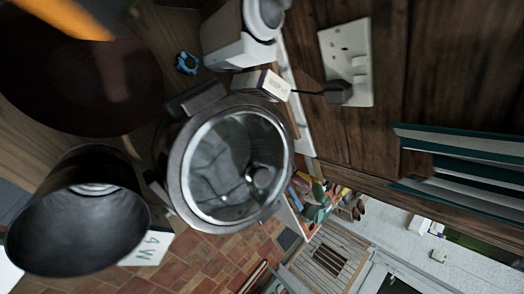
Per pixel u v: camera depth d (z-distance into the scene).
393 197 0.479
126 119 0.316
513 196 0.250
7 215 0.757
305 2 0.322
